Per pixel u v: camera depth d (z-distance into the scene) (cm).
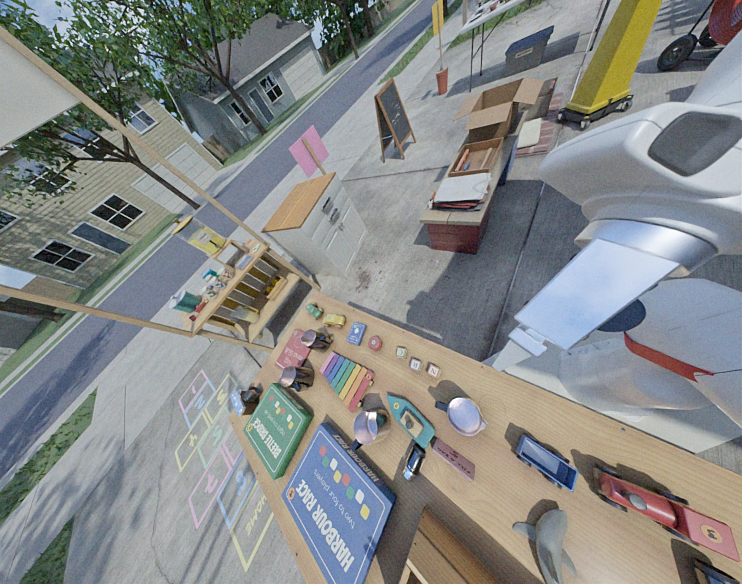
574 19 291.4
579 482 37.8
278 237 174.8
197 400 207.5
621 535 33.3
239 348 223.4
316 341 73.1
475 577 33.4
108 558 154.4
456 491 44.1
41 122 75.0
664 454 35.5
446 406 45.7
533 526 37.1
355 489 47.9
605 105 163.1
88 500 199.2
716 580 26.9
